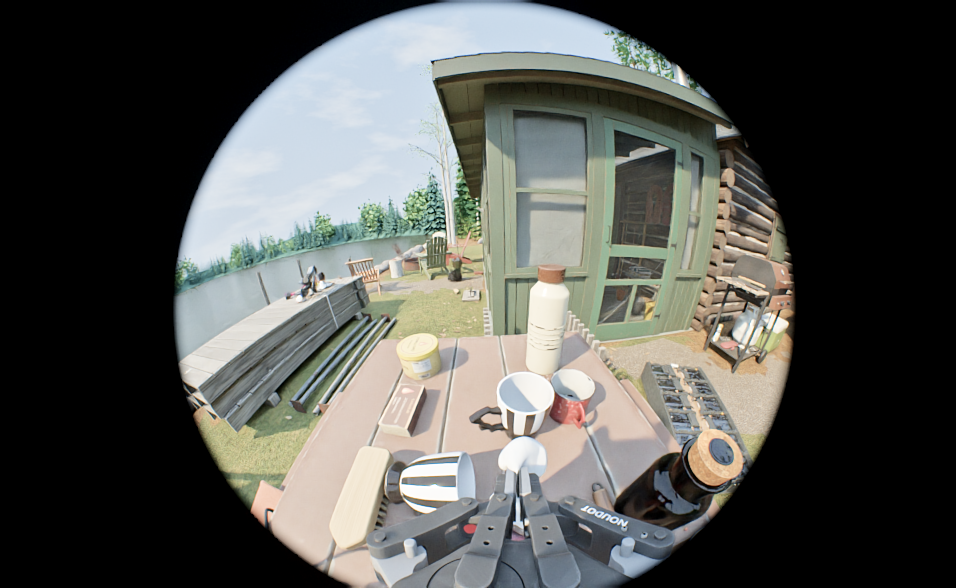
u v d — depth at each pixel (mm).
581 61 673
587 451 291
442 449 318
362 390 449
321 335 1814
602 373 473
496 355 579
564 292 409
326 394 1232
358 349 1774
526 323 1754
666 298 1651
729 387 966
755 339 1021
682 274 1535
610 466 256
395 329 2266
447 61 696
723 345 1233
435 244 4020
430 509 178
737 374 1045
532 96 987
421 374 483
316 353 1792
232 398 748
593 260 1495
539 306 423
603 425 335
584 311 1683
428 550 53
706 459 95
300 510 167
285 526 133
